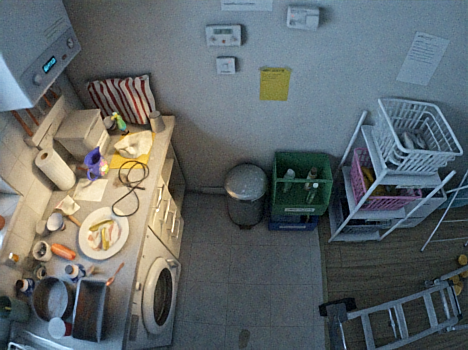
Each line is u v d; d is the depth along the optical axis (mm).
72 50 875
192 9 936
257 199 1652
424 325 1442
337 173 1797
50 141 1086
